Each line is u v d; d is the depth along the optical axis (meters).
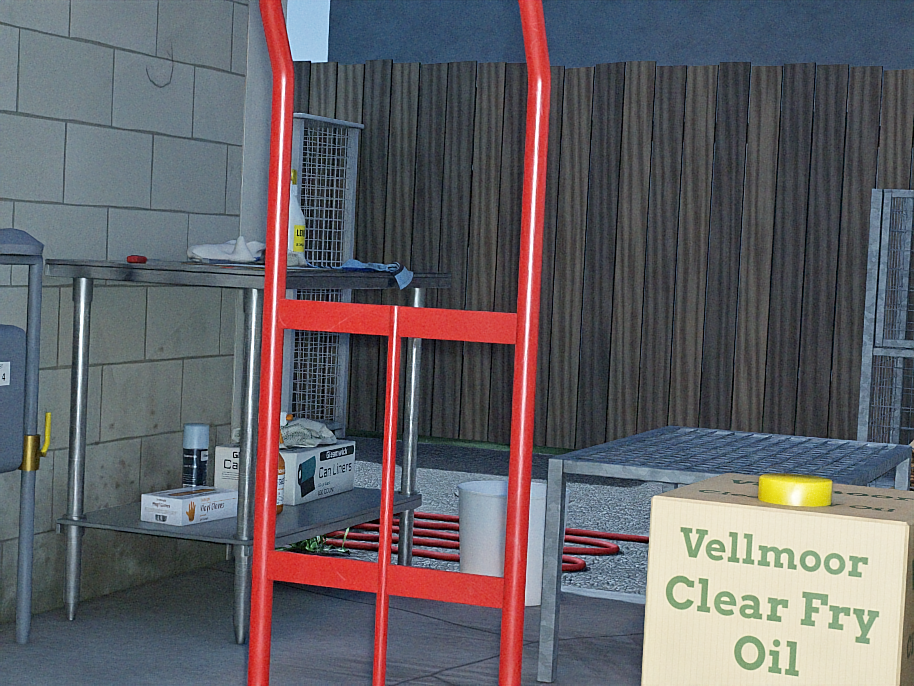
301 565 2.174
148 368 4.951
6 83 4.285
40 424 4.502
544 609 4.075
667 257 8.375
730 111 8.244
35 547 4.516
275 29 2.128
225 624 4.531
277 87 2.158
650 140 8.388
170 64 4.954
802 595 1.662
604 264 8.488
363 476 7.519
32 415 4.191
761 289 8.221
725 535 1.690
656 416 8.419
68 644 4.231
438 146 8.775
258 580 2.190
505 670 2.076
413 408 5.173
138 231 4.860
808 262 8.136
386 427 2.122
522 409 2.059
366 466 7.859
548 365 8.606
